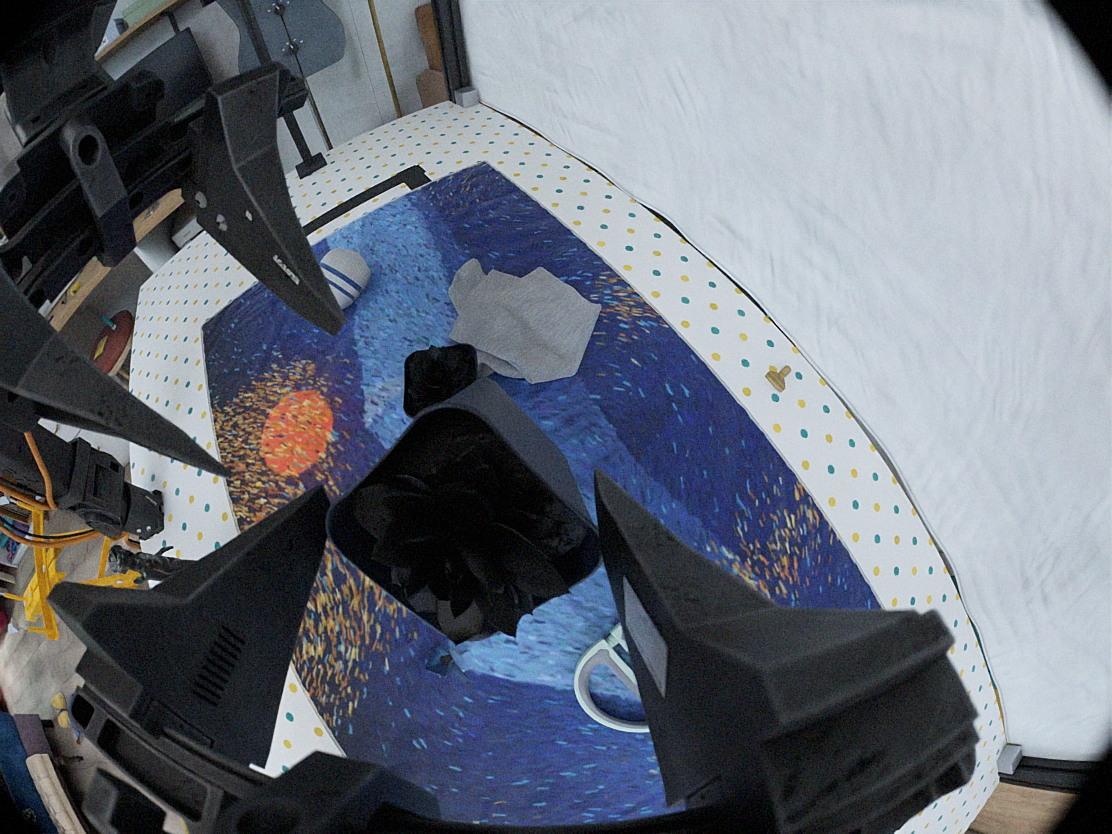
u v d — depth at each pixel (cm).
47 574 49.1
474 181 52.4
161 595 5.1
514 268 44.7
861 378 33.7
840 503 33.1
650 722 6.5
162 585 5.4
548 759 25.4
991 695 19.6
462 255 45.9
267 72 6.1
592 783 24.3
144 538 31.5
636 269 44.5
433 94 114.4
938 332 22.6
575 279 43.9
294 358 41.0
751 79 24.1
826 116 21.0
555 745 25.9
